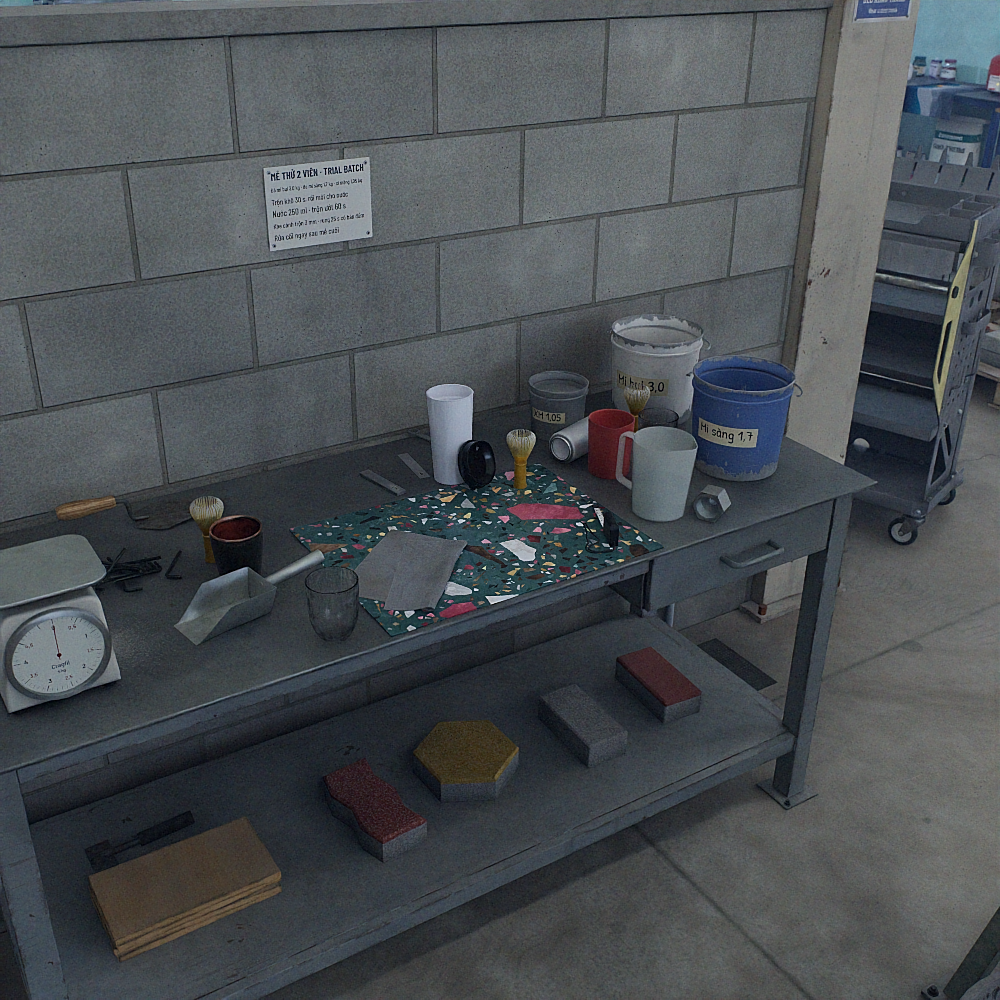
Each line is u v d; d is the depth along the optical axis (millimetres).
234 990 1942
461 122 2249
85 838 2245
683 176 2598
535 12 2223
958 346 3474
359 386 2364
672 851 2487
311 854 2215
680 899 2367
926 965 2227
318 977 2186
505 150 2326
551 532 2073
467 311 2432
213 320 2139
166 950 2009
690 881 2411
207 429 2221
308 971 2013
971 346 3593
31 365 1995
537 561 1982
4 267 1908
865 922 2319
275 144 2069
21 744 1544
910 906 2358
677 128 2535
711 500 2148
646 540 2052
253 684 1668
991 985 1924
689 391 2490
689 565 2119
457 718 2588
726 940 2275
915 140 8110
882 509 3906
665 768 2447
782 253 2863
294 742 2508
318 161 2125
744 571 2213
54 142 1873
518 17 2208
